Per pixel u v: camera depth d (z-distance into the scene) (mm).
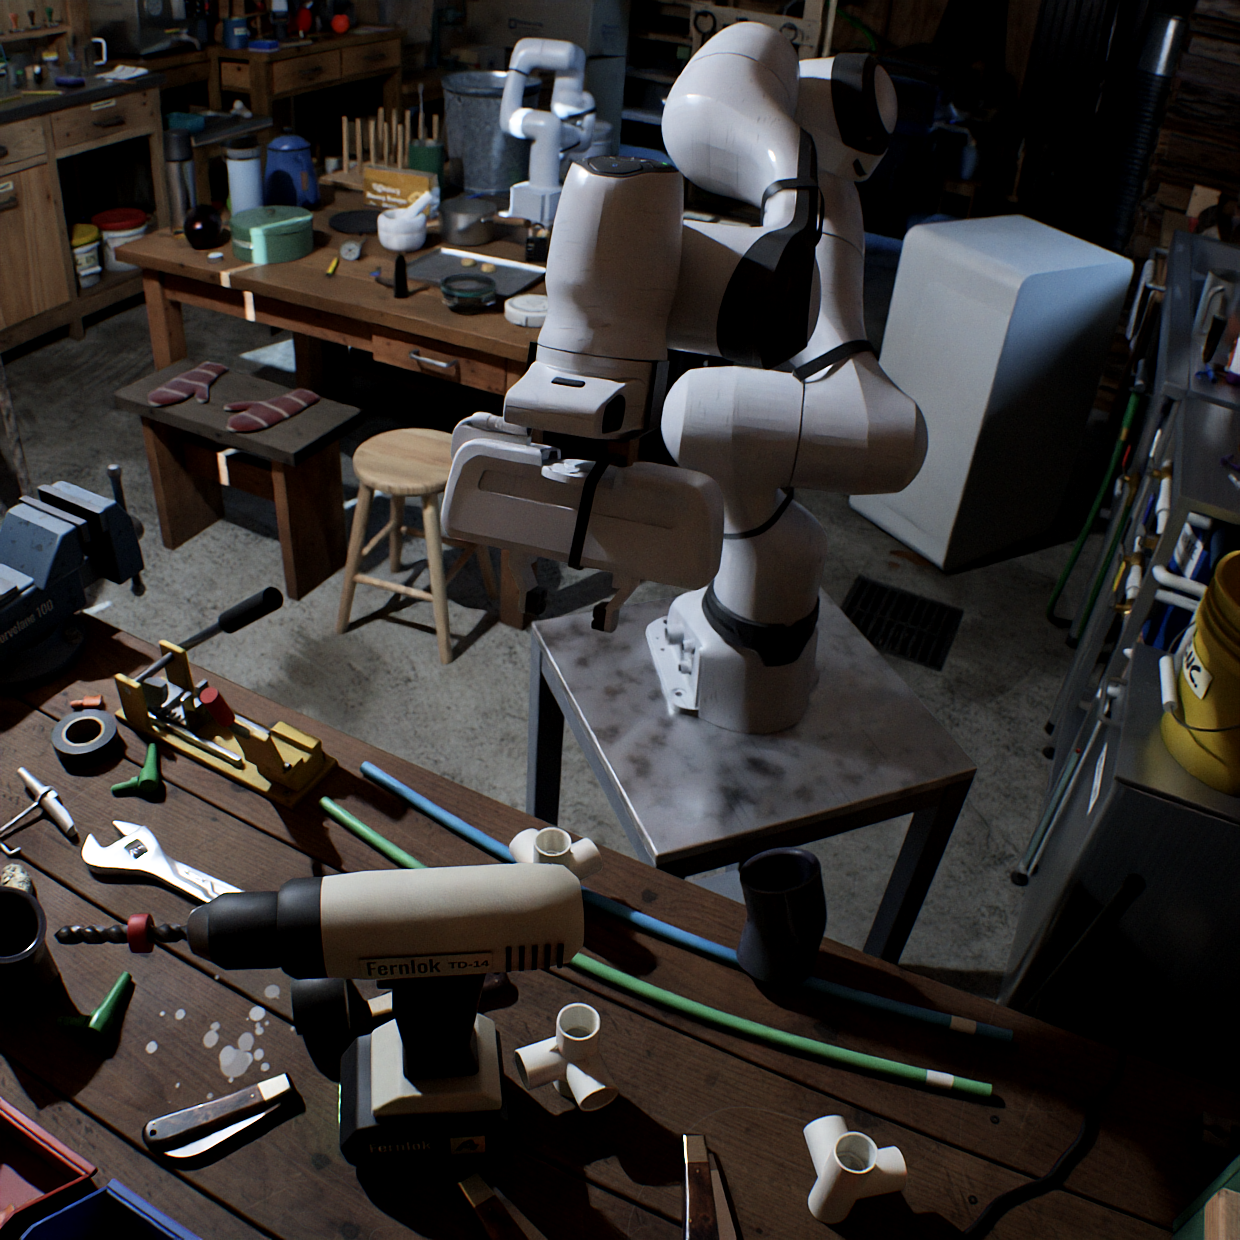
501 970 586
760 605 1109
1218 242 2879
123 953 807
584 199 672
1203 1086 775
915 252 2681
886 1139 735
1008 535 3066
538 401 665
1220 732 1369
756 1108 751
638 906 895
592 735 1172
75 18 3878
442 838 937
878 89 983
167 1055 742
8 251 3417
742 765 1150
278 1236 646
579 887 595
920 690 2569
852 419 994
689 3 6586
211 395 2560
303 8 4471
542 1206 681
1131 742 1479
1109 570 2205
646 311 694
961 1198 699
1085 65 6727
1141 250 3644
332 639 2555
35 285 3570
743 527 1062
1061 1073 784
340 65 4539
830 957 865
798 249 738
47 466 3101
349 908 561
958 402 2714
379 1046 687
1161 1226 685
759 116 852
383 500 3069
